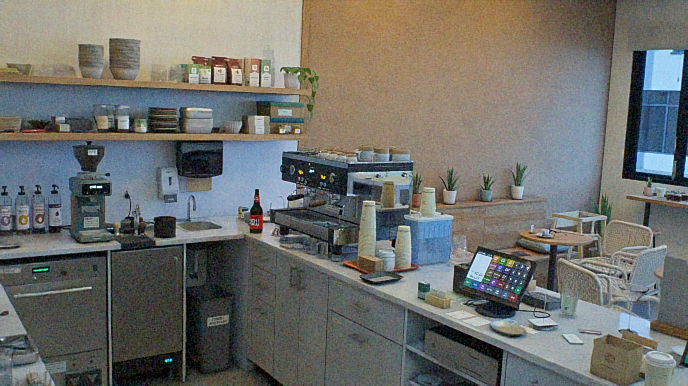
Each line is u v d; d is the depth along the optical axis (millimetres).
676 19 6553
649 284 4939
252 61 4416
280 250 3763
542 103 6599
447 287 3100
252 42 4697
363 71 5286
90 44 3798
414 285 3112
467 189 6146
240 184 4783
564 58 6706
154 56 4308
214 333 4182
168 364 3993
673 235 6683
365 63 5286
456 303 2851
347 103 5239
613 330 2567
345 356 3296
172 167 4426
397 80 5497
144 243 3766
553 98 6688
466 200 6158
